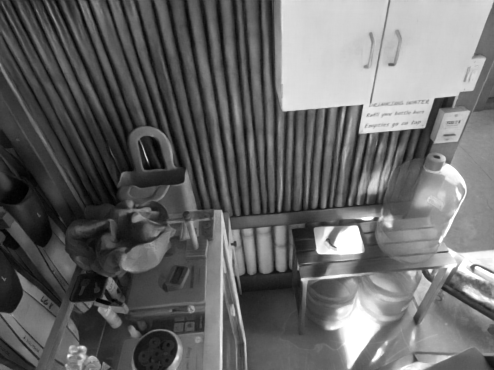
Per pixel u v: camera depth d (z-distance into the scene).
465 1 0.852
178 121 1.251
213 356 0.774
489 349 1.721
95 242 0.952
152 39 1.047
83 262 0.959
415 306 1.828
